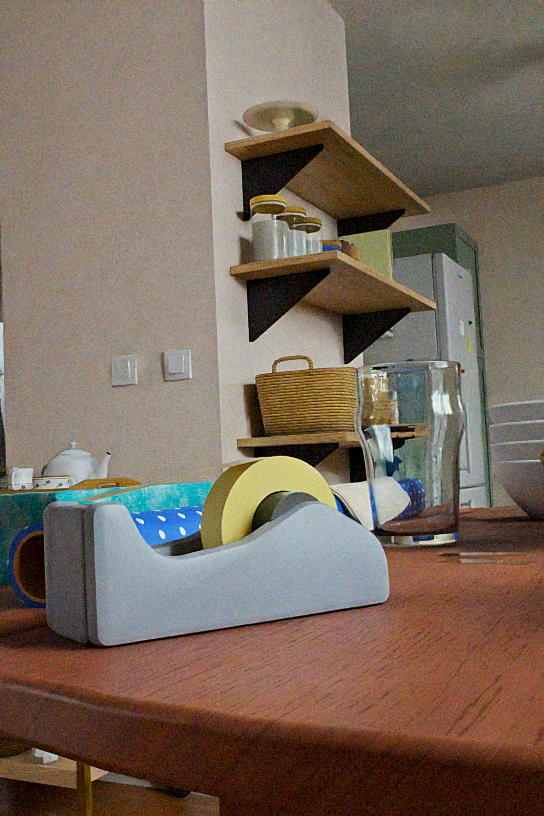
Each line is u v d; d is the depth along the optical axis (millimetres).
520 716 226
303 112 2407
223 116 2408
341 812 219
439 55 3678
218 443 2273
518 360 5355
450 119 4381
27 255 2582
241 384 2390
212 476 2277
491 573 514
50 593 379
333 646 326
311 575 395
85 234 2491
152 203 2396
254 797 232
